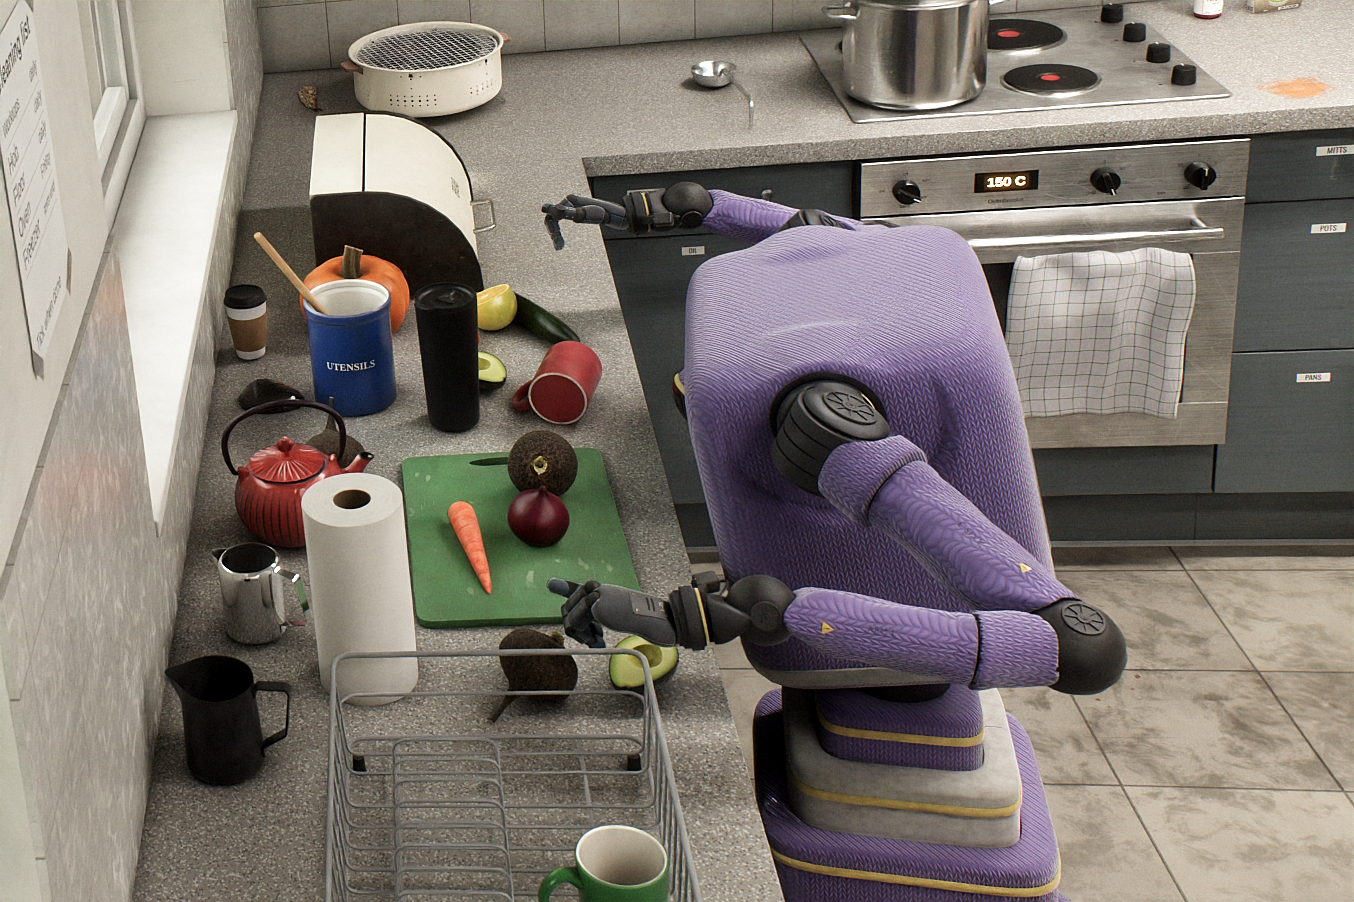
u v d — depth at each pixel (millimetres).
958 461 2275
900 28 3538
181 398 2562
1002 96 3610
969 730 2540
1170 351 3575
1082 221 3535
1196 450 3717
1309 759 3311
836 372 2285
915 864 2543
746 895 1890
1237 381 3657
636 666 2183
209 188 3224
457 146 3729
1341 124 3422
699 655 2224
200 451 2748
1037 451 3756
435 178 3234
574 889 1919
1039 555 2318
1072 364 3627
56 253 1838
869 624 2031
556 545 2433
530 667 2133
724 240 3673
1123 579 3783
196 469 2692
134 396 2203
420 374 2905
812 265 2527
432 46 3929
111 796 1901
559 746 2108
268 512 2481
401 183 3149
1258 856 3130
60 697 1696
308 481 2483
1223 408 3635
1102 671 2003
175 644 2355
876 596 2367
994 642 2008
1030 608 2050
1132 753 3355
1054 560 3856
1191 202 3499
